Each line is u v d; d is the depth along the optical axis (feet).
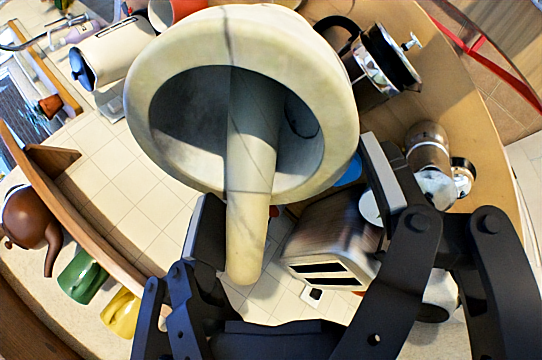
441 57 0.650
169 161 0.321
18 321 0.731
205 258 0.300
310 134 0.339
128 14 1.136
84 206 1.398
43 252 1.143
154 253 1.599
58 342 0.957
